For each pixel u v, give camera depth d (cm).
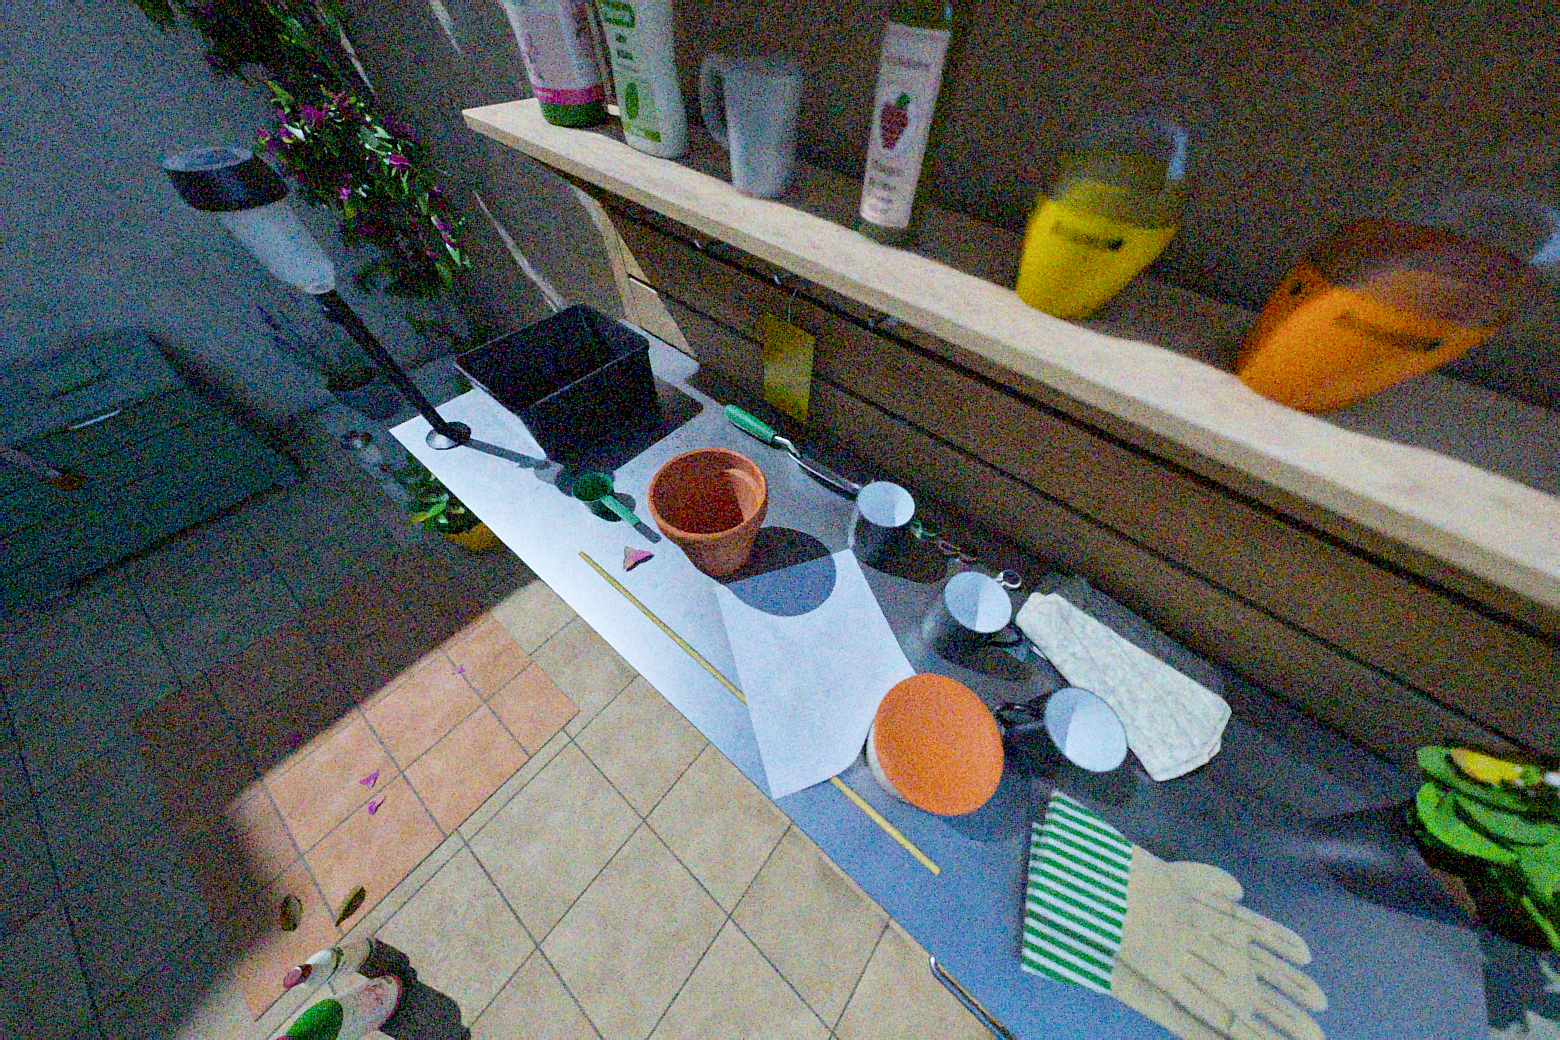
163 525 147.3
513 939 99.9
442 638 138.1
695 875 108.1
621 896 105.1
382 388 183.7
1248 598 48.3
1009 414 52.1
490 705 127.7
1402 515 24.8
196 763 115.8
